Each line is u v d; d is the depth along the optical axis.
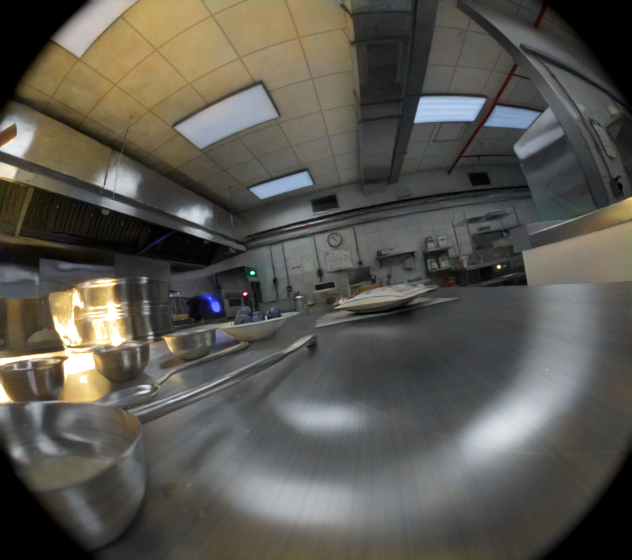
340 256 4.907
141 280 0.665
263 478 0.067
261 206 5.279
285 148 3.246
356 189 4.907
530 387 0.074
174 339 0.312
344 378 0.173
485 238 4.293
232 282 4.653
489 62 1.386
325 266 4.969
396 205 4.658
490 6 0.573
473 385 0.104
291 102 2.280
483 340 0.168
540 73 0.558
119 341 0.550
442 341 0.205
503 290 0.405
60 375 0.107
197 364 0.239
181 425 0.111
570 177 0.764
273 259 5.202
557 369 0.073
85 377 0.204
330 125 2.852
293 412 0.127
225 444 0.093
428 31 1.082
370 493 0.053
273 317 0.530
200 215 3.576
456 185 4.459
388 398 0.122
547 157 0.922
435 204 4.554
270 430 0.107
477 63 1.471
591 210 0.654
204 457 0.080
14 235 0.754
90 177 1.454
